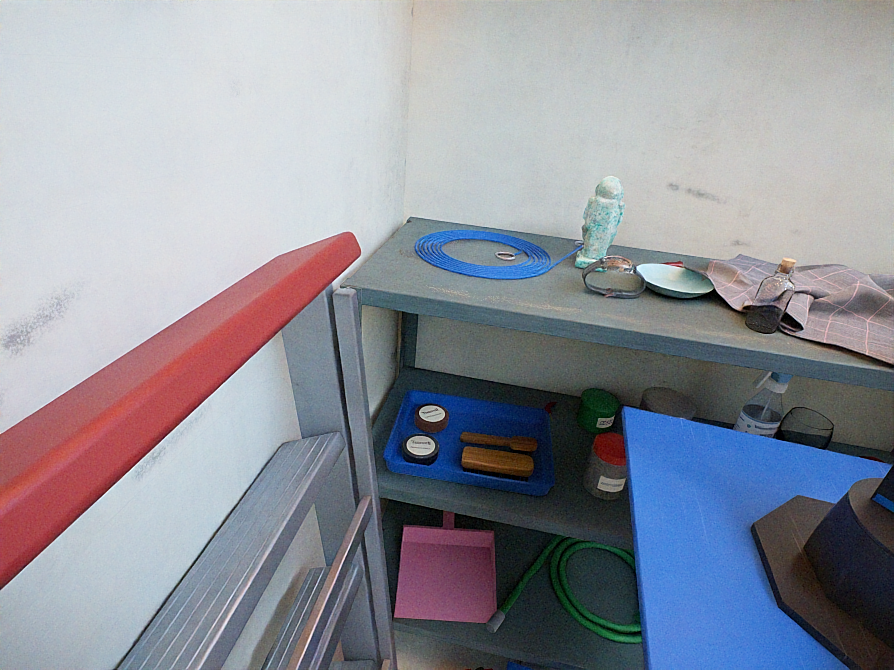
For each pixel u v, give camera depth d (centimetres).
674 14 81.8
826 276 80.8
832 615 40.2
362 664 80.3
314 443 58.1
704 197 93.5
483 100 92.9
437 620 103.8
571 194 97.6
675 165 91.9
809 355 62.2
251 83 43.9
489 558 117.8
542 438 99.9
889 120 82.9
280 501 50.1
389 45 78.7
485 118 94.2
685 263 91.4
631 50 85.1
